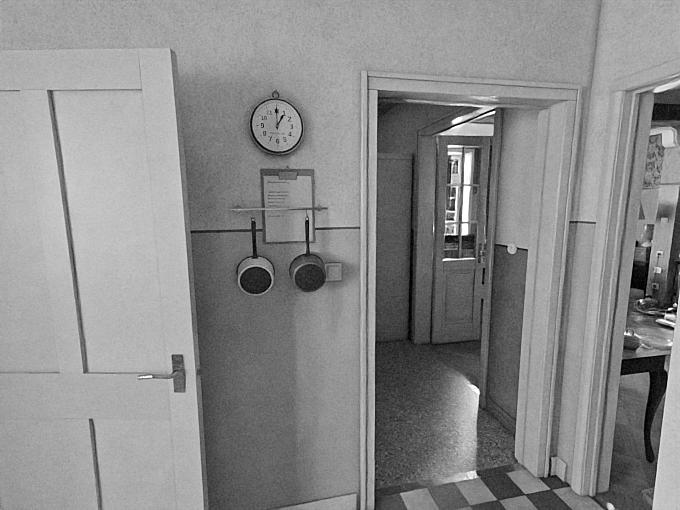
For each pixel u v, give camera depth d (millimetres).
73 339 1274
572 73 1743
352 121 1545
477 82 1619
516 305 2351
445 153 3637
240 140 1456
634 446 2323
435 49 1579
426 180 3690
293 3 1426
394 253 3901
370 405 1752
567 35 1708
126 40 1322
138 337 1275
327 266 1607
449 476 2060
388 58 1539
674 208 5080
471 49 1615
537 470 2047
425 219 3752
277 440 1687
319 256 1601
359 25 1493
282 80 1458
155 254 1225
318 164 1540
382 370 3347
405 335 4080
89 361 1299
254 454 1672
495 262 2542
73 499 1390
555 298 1901
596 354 1815
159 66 1117
